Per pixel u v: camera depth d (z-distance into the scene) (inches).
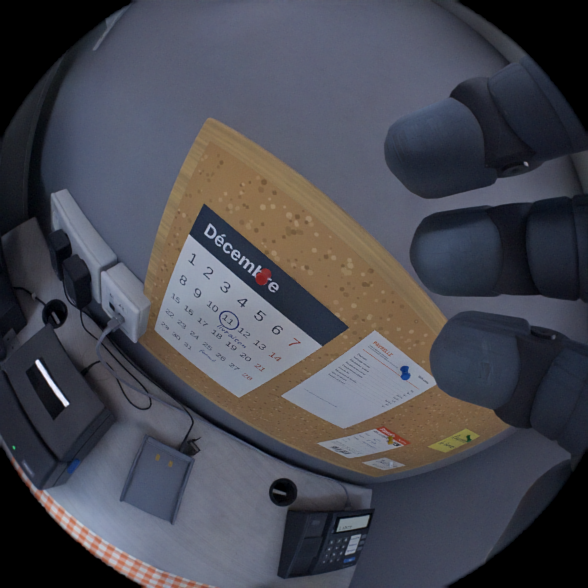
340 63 3.40
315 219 5.40
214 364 9.73
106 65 3.09
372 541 10.14
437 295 5.98
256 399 10.45
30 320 7.14
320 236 5.59
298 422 10.74
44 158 6.99
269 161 4.91
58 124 5.09
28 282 7.89
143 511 5.75
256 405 10.82
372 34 2.51
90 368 9.49
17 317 5.43
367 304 6.20
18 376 2.93
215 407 13.84
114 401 10.00
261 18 2.60
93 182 7.06
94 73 3.20
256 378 9.34
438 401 7.56
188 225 6.39
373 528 11.80
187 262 7.09
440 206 4.75
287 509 11.39
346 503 12.94
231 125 4.98
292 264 6.19
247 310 7.42
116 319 9.11
